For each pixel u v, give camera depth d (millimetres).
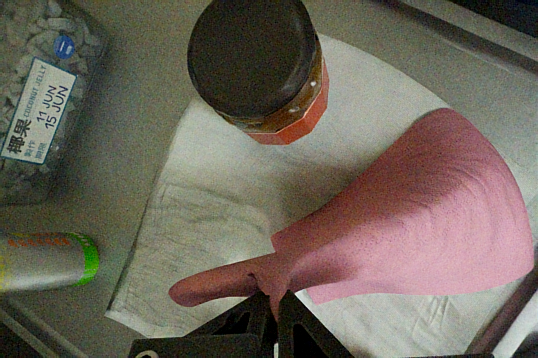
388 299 319
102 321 404
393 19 303
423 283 272
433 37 296
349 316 329
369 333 326
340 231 172
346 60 314
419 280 258
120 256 392
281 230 333
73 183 402
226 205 352
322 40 319
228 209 351
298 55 242
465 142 258
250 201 341
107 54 379
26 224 424
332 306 332
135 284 388
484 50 284
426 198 199
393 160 284
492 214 230
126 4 369
